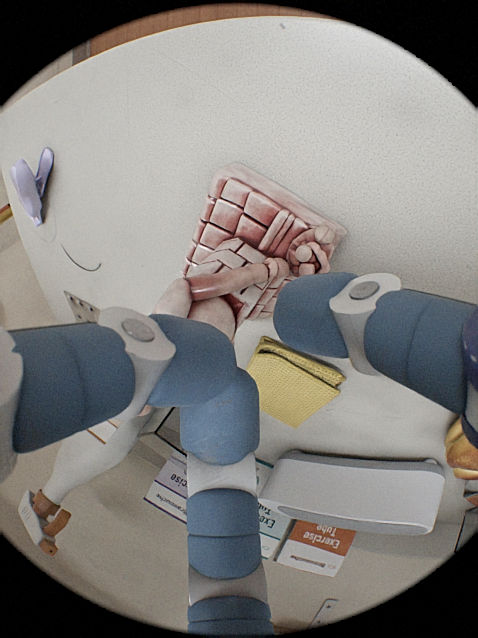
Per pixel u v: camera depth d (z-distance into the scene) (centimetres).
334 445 25.7
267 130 10.7
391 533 19.5
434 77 5.4
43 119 14.7
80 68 10.6
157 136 13.0
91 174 16.9
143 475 42.3
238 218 12.2
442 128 6.9
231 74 9.2
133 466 43.3
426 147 7.9
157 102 11.5
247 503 5.7
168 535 35.0
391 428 20.0
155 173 14.8
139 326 5.3
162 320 5.9
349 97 8.0
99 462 26.2
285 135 10.5
